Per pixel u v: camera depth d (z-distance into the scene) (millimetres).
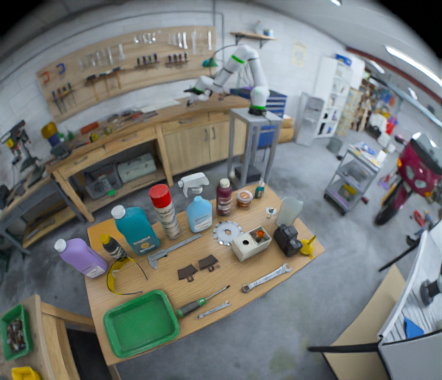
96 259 562
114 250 582
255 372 1071
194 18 828
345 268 1472
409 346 281
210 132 1703
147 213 1880
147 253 678
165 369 1095
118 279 621
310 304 1323
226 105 1458
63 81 825
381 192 2128
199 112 1408
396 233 1674
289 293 1389
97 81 1057
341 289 1364
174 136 1559
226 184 620
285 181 2126
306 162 2396
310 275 1462
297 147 2647
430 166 712
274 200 812
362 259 1509
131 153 2034
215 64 1235
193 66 1383
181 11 696
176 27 872
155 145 2010
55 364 477
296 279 1450
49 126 898
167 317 548
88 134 1318
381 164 1261
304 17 754
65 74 776
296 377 1012
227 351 1171
